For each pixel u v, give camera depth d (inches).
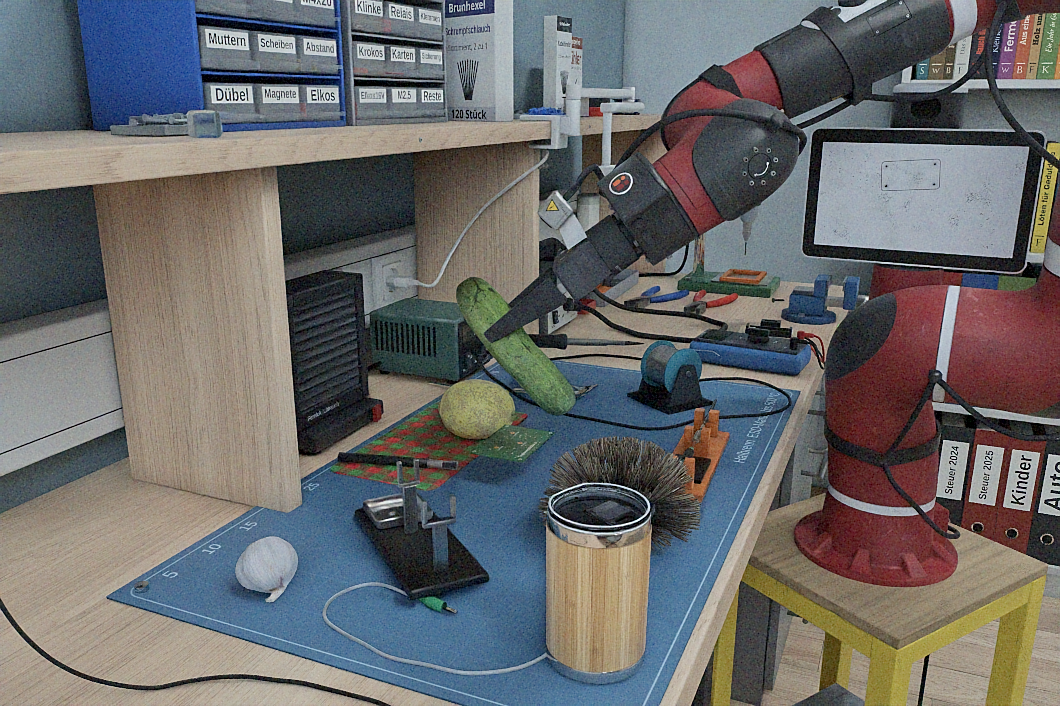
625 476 30.70
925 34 35.69
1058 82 73.28
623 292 74.67
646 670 25.29
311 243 51.38
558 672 25.20
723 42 94.05
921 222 41.67
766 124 31.22
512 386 50.34
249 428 34.57
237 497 35.82
